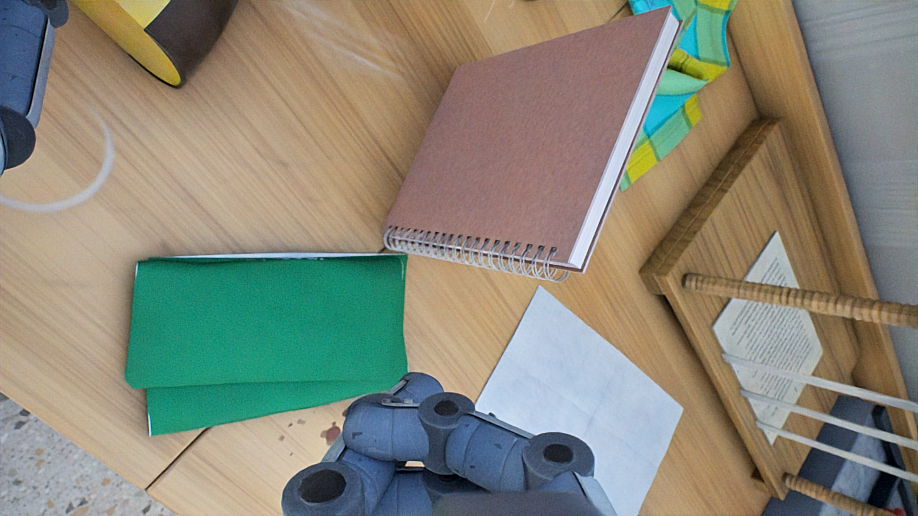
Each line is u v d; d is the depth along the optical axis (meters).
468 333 0.468
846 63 0.596
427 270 0.440
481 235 0.321
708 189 0.613
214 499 0.369
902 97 0.584
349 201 0.399
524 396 0.508
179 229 0.342
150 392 0.333
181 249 0.343
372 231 0.411
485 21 0.447
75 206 0.312
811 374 0.736
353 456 0.159
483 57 0.449
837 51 0.593
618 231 0.556
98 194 0.317
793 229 0.674
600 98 0.295
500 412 0.495
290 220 0.378
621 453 0.591
